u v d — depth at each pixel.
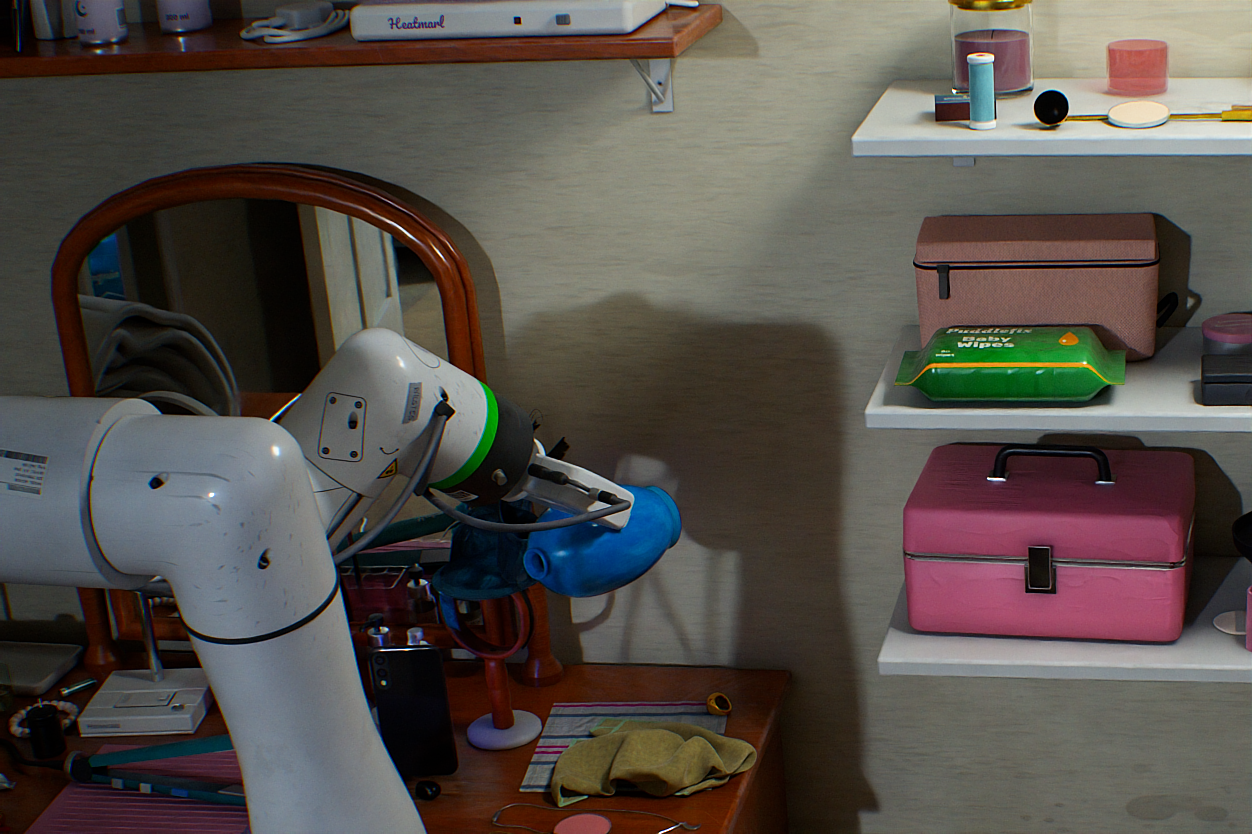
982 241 2.055
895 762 2.448
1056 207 2.168
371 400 1.724
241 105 2.223
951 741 2.429
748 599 2.387
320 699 1.384
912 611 2.130
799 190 2.192
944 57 2.120
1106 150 1.866
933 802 2.464
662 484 2.343
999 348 1.982
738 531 2.355
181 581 1.317
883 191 2.182
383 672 2.131
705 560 2.373
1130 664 2.065
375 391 1.723
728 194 2.202
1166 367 2.078
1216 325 2.115
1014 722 2.410
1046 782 2.436
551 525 1.786
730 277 2.238
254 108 2.223
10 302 2.347
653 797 2.133
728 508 2.345
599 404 2.313
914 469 2.301
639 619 2.413
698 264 2.236
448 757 2.174
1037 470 2.169
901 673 2.096
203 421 1.314
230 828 2.090
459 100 2.194
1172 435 2.251
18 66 2.023
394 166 2.231
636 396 2.304
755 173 2.190
